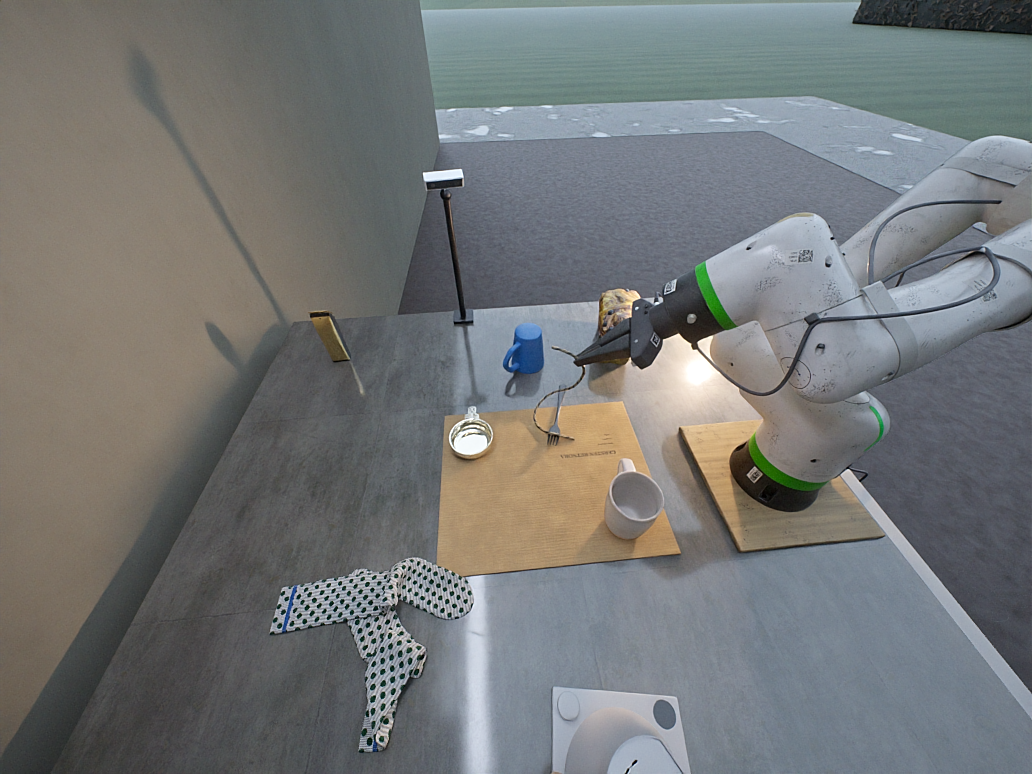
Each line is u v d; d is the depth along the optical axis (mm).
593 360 652
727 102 7574
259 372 1075
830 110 6916
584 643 559
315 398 914
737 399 891
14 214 545
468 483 743
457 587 610
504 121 6708
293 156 1346
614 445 800
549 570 631
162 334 772
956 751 474
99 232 661
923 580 614
